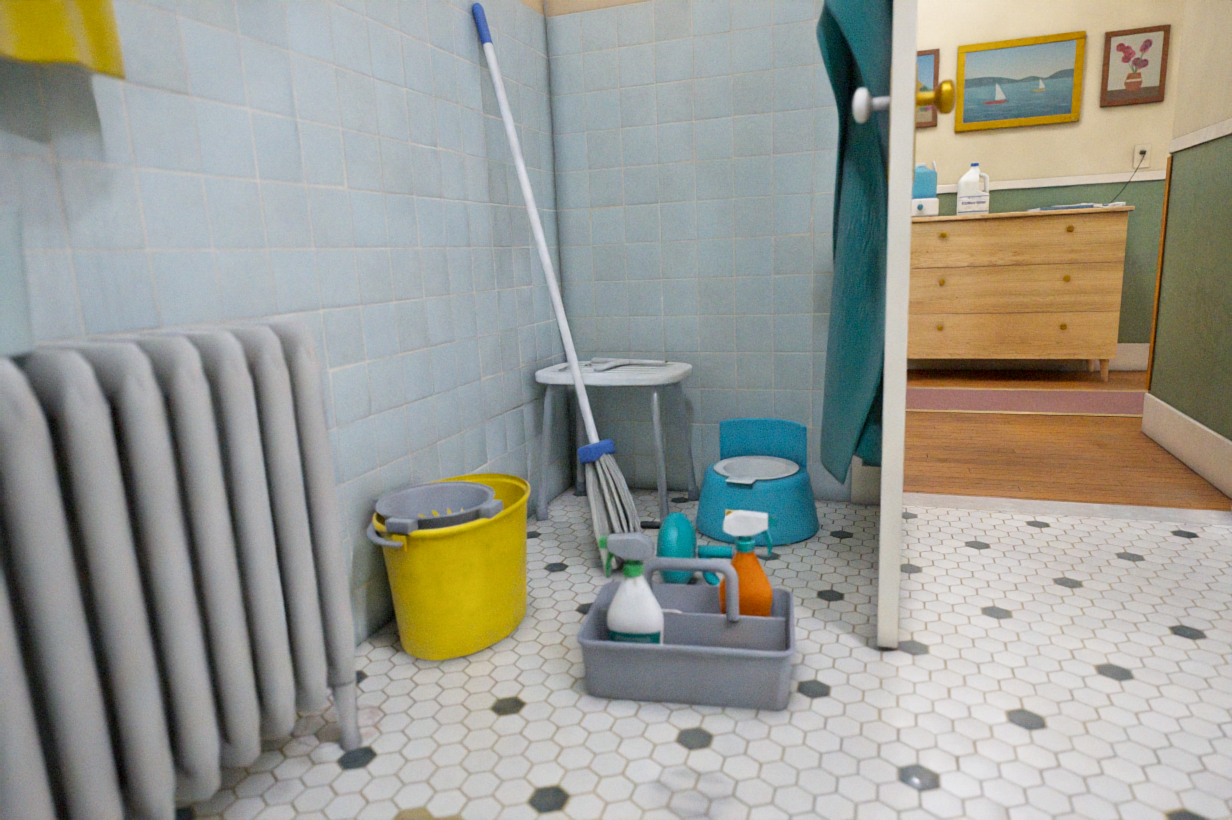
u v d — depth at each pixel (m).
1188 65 2.526
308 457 1.073
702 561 1.306
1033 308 3.866
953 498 2.206
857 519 2.071
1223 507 2.040
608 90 2.208
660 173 2.205
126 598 0.807
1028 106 4.037
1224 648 1.353
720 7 2.061
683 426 2.229
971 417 3.208
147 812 0.849
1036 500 2.158
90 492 0.774
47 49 0.842
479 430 1.923
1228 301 2.177
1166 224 2.688
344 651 1.140
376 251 1.522
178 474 0.942
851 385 1.549
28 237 0.909
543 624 1.554
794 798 1.031
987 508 2.111
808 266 2.122
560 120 2.272
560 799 1.048
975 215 3.852
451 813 1.031
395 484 1.601
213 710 0.922
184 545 0.875
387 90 1.541
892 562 1.350
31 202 0.912
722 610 1.372
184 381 0.874
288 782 1.108
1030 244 3.813
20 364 0.762
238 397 0.941
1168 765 1.064
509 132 1.829
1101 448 2.656
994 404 3.418
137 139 1.037
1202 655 1.334
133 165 1.033
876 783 1.054
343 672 1.148
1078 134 4.003
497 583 1.460
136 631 0.818
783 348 2.190
